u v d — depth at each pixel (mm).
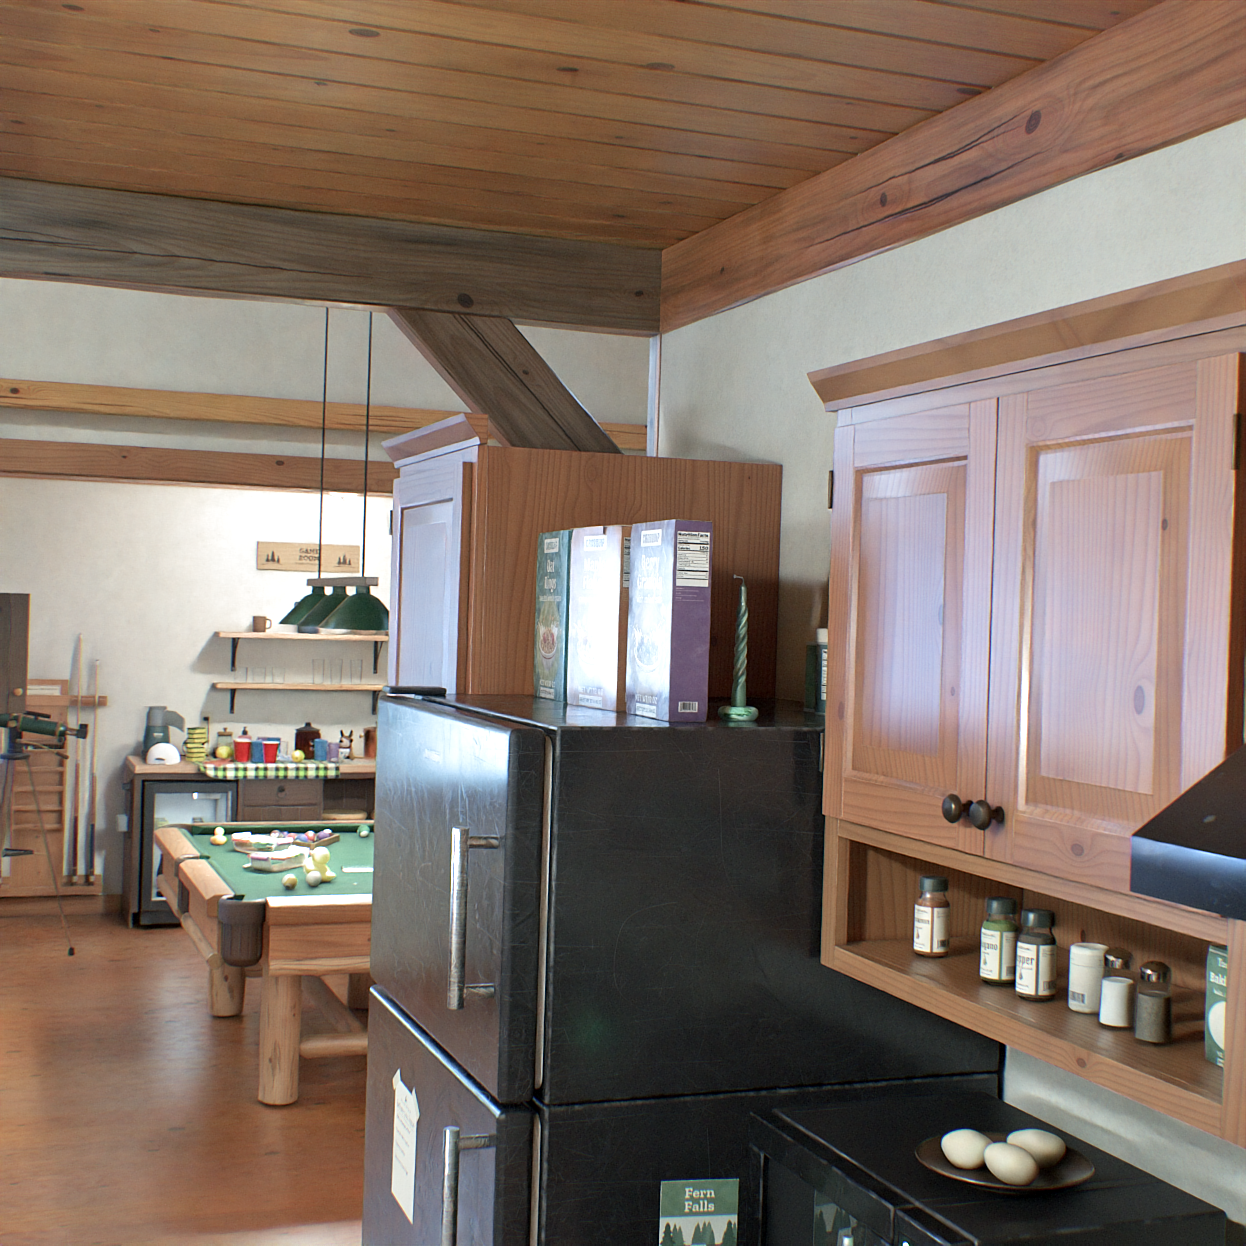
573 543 2783
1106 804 1771
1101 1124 2302
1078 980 1983
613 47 2481
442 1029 2511
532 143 3007
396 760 2825
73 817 9963
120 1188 5382
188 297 7866
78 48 2561
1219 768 1545
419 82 2676
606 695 2654
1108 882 1756
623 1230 2303
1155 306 1704
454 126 2915
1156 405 1705
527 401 3755
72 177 3361
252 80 2692
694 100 2725
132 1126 6015
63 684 9913
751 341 3413
